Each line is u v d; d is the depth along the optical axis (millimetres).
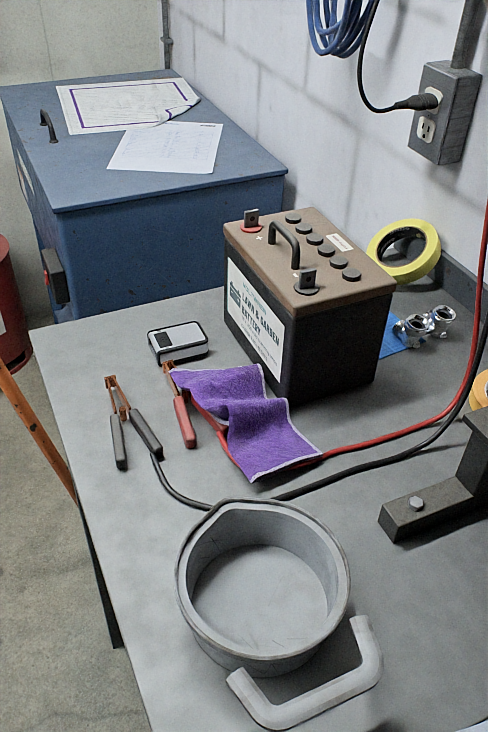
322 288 685
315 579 589
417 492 636
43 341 848
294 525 584
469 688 522
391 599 580
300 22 1179
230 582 584
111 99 1586
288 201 1409
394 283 700
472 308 919
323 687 464
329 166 1214
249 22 1365
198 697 511
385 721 501
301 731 494
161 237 1283
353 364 760
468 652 545
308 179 1302
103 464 691
